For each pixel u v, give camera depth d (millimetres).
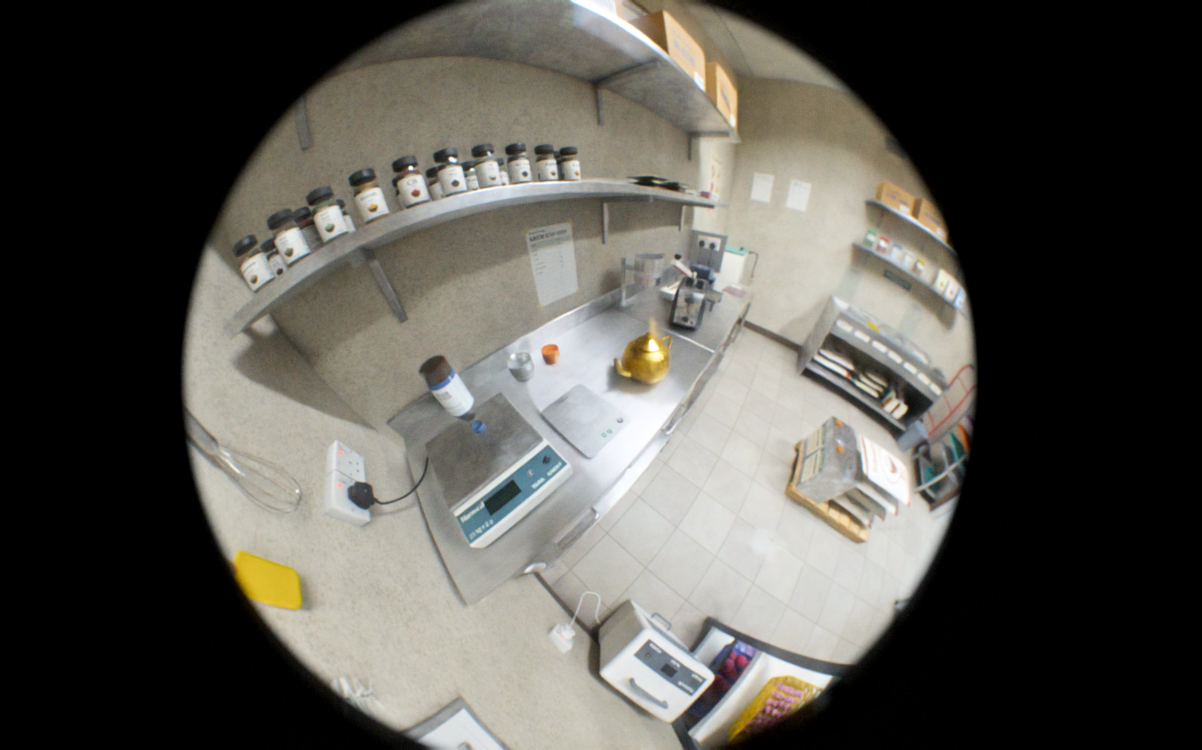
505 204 411
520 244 602
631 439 537
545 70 269
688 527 993
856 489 612
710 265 1407
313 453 222
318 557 118
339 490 220
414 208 215
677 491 1159
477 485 388
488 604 379
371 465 393
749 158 1182
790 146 815
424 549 363
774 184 1185
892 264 639
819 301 1470
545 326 833
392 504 377
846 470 619
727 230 1872
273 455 131
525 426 490
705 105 408
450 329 585
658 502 1131
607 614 721
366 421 485
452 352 625
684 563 854
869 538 502
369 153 199
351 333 374
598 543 1004
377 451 458
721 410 1540
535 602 581
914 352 557
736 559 797
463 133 302
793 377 1673
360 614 110
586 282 895
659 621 658
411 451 552
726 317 946
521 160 303
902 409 761
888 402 896
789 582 597
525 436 470
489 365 733
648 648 339
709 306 1039
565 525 399
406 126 211
